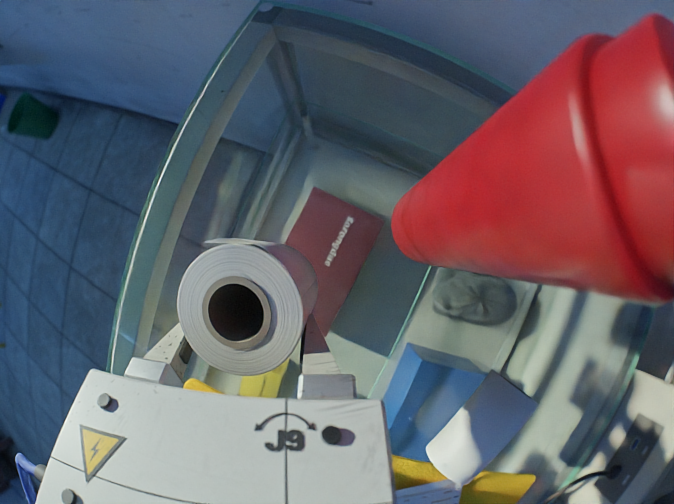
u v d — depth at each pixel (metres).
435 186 0.095
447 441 0.162
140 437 0.061
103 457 0.052
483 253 0.073
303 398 0.092
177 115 0.780
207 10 0.234
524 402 0.143
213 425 0.069
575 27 0.105
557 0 0.095
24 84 0.791
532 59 0.159
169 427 0.066
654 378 0.164
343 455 0.065
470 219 0.070
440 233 0.097
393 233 0.182
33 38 0.283
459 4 0.145
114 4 0.214
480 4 0.135
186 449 0.061
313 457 0.064
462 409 0.174
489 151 0.055
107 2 0.207
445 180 0.085
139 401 0.071
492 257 0.070
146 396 0.073
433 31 0.186
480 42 0.173
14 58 0.398
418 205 0.117
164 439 0.063
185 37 0.304
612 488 0.138
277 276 0.109
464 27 0.166
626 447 0.154
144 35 0.305
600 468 0.173
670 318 0.228
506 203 0.051
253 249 0.109
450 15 0.160
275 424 0.072
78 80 0.607
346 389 0.095
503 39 0.157
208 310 0.109
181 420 0.069
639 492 0.102
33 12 0.180
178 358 0.108
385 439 0.069
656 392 0.152
